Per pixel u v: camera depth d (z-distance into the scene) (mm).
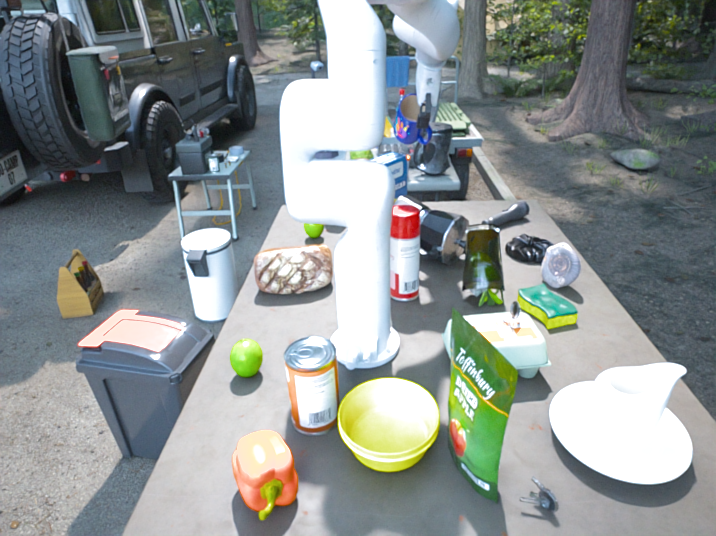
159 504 615
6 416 2157
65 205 4532
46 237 3893
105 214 4306
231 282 2749
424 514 594
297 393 680
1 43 2543
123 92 3103
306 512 600
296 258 1032
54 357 2526
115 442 2015
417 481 635
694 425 706
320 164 748
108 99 2844
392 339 887
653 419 622
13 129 2719
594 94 6118
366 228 741
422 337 909
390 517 591
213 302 2713
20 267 3440
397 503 608
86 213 4340
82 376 2388
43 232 3976
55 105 2616
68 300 2806
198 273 2617
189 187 4906
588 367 823
